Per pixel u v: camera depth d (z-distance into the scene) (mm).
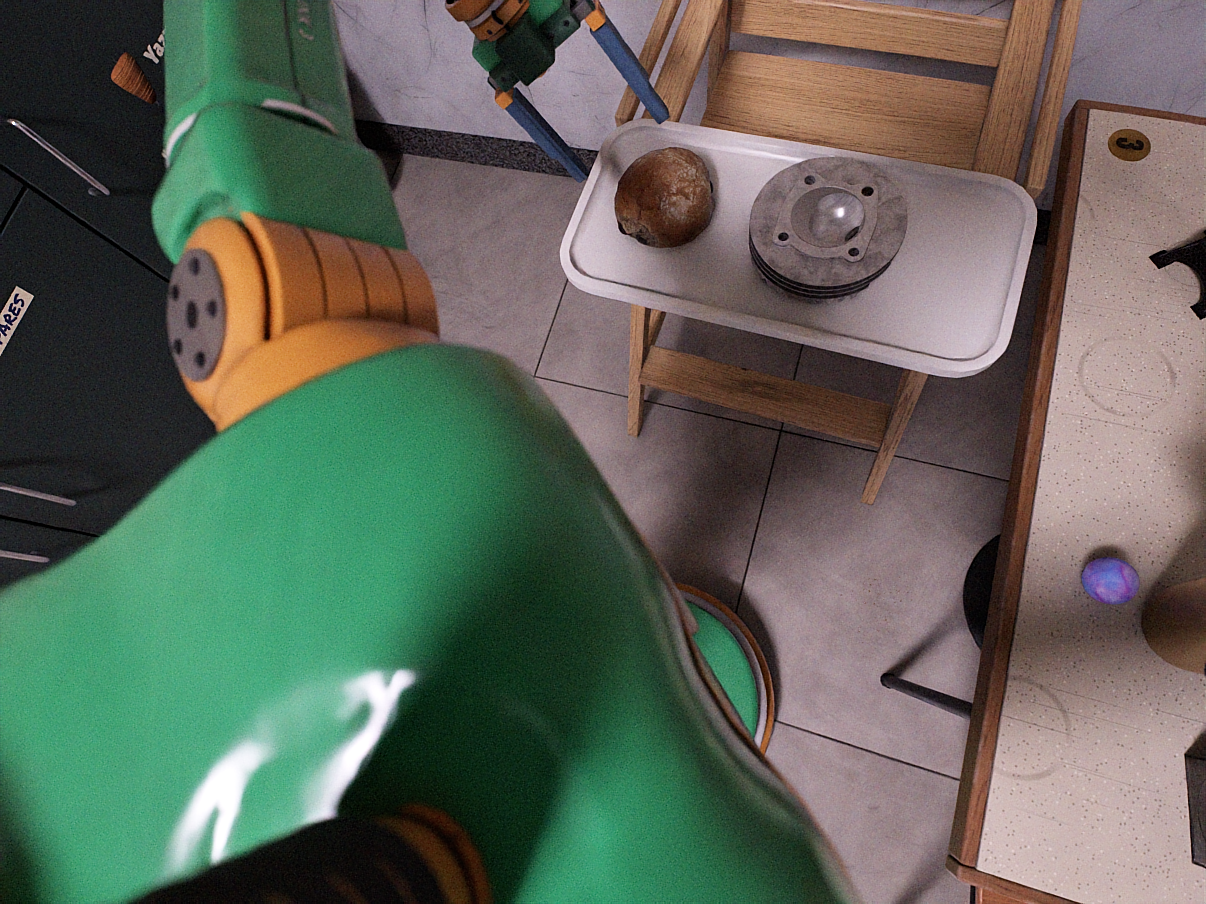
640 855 128
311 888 94
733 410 1386
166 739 147
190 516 159
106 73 948
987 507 1249
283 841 108
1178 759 473
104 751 149
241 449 160
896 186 641
